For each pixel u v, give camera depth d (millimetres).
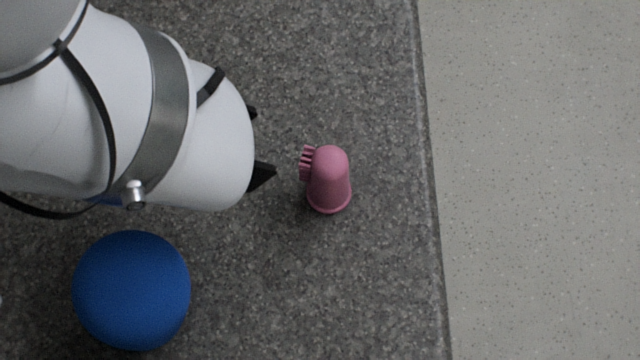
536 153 1602
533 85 1642
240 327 581
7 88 386
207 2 652
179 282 535
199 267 593
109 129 415
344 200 598
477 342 1503
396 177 611
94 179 436
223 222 602
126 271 529
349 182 607
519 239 1555
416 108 626
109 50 424
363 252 595
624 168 1593
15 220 603
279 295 587
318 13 648
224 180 484
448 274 1538
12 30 327
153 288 527
